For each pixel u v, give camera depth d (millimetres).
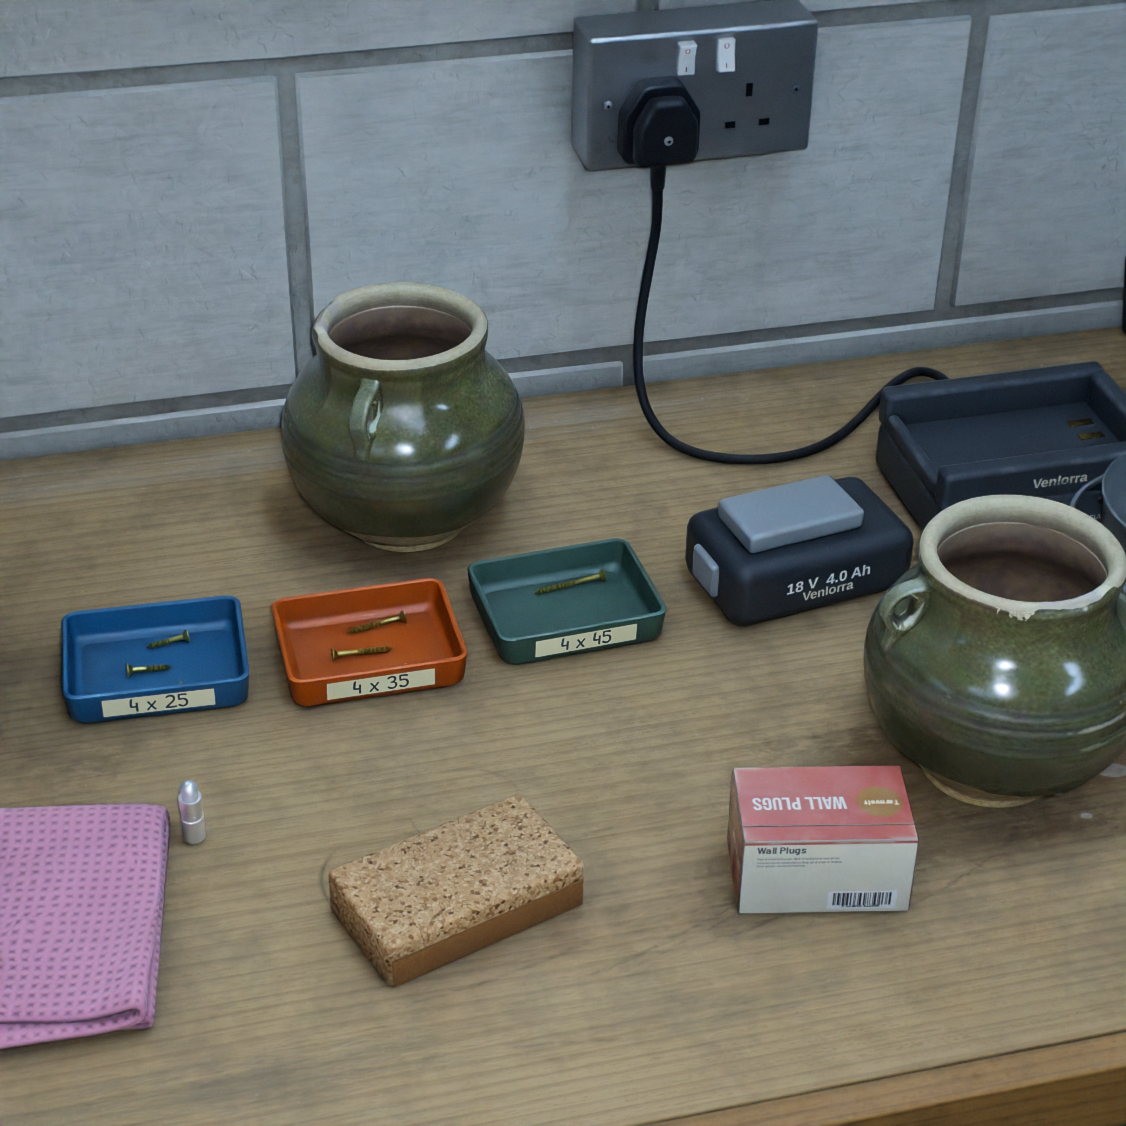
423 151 1349
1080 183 1486
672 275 1445
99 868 1066
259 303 1380
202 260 1353
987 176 1463
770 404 1459
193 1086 972
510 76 1335
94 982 1002
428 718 1184
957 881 1086
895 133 1426
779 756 1162
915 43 1392
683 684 1212
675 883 1082
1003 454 1343
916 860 1098
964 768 1076
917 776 1151
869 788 1067
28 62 1254
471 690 1205
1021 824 1121
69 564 1297
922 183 1454
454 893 1033
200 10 1262
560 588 1278
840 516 1252
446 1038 997
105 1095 967
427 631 1242
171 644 1228
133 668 1202
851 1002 1018
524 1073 980
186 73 1285
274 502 1355
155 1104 963
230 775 1144
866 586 1270
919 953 1045
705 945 1047
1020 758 1062
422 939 1014
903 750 1104
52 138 1284
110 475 1377
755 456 1394
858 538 1257
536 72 1338
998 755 1063
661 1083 977
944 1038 1001
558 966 1034
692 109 1315
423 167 1355
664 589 1285
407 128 1337
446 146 1351
